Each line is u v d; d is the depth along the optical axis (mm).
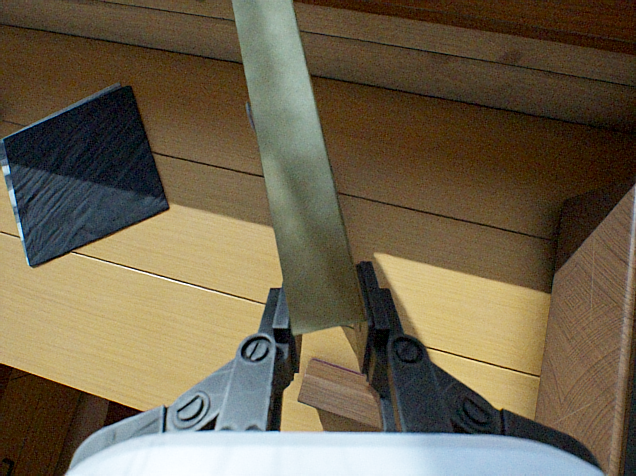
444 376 72
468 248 270
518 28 196
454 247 271
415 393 63
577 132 281
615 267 193
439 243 273
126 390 270
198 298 280
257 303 276
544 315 256
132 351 276
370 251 276
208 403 66
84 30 333
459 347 256
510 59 236
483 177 280
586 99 255
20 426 804
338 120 301
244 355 75
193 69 324
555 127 284
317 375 223
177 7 268
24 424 814
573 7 157
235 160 301
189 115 314
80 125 319
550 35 195
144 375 271
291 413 257
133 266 290
